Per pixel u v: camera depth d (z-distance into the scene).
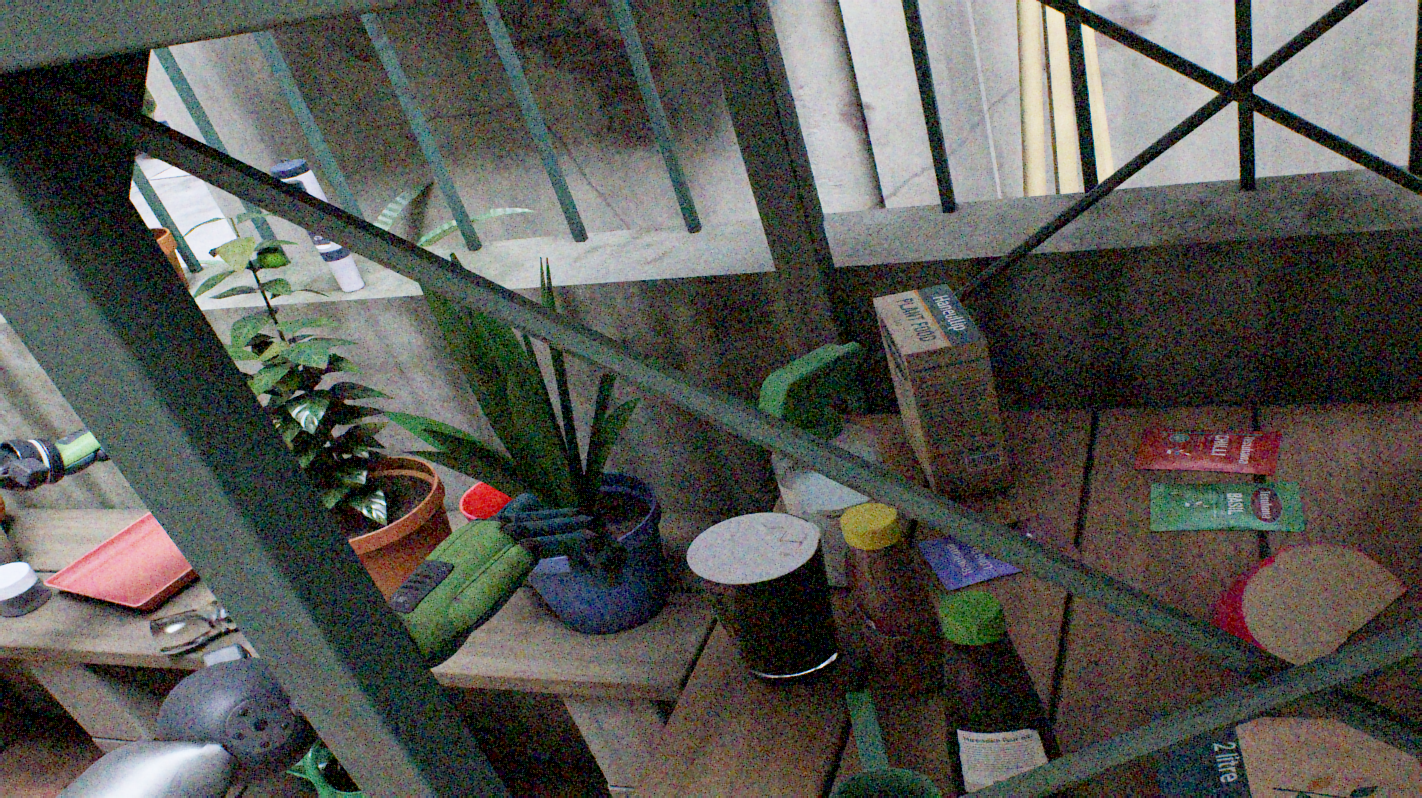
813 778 0.790
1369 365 1.085
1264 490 0.952
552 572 1.177
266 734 0.601
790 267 1.099
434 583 0.679
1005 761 0.696
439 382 1.411
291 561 0.473
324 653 0.496
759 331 1.240
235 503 0.448
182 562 1.552
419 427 1.168
